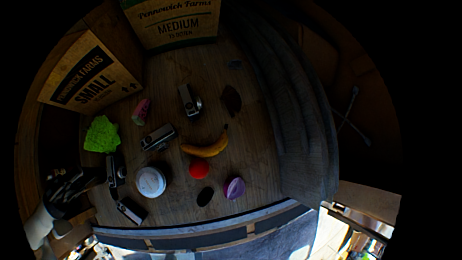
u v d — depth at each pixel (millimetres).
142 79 324
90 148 249
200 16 168
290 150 307
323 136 184
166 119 360
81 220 264
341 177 266
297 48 157
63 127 229
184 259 657
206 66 345
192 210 392
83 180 176
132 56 224
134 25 125
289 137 297
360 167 224
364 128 163
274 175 393
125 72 218
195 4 106
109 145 293
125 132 357
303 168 261
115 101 332
